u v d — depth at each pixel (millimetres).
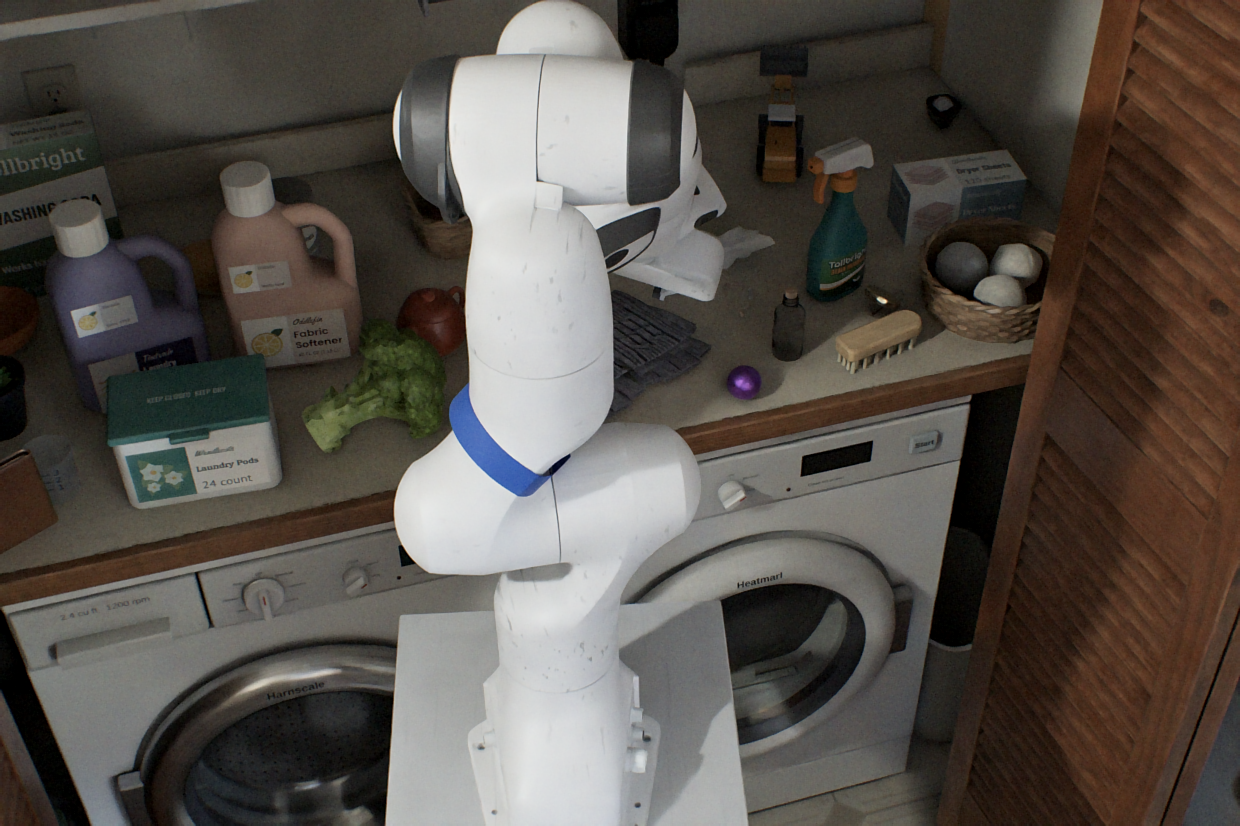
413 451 1939
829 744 2524
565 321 1153
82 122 2063
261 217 1920
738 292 2155
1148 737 1904
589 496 1311
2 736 1768
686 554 2129
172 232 2277
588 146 1139
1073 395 1852
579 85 1141
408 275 2194
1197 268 1589
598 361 1201
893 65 2554
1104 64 1629
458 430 1262
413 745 1584
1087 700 2020
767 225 2265
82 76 2233
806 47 2487
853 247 2091
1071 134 2197
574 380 1194
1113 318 1757
